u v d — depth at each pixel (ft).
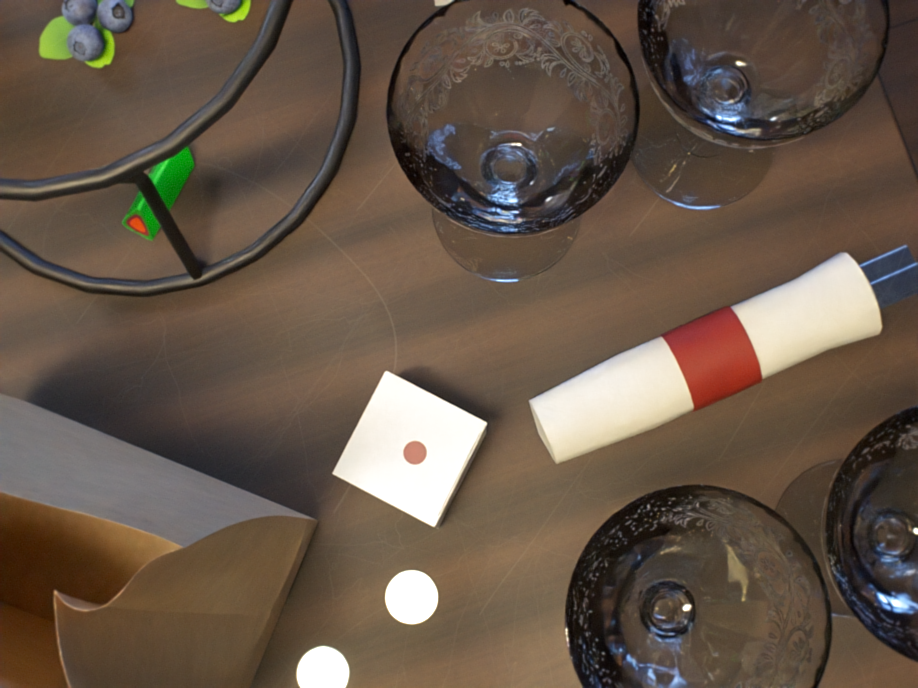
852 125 2.308
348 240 2.294
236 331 2.276
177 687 1.708
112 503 1.446
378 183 2.307
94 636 1.451
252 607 1.979
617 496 2.231
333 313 2.278
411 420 2.084
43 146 2.324
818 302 2.162
